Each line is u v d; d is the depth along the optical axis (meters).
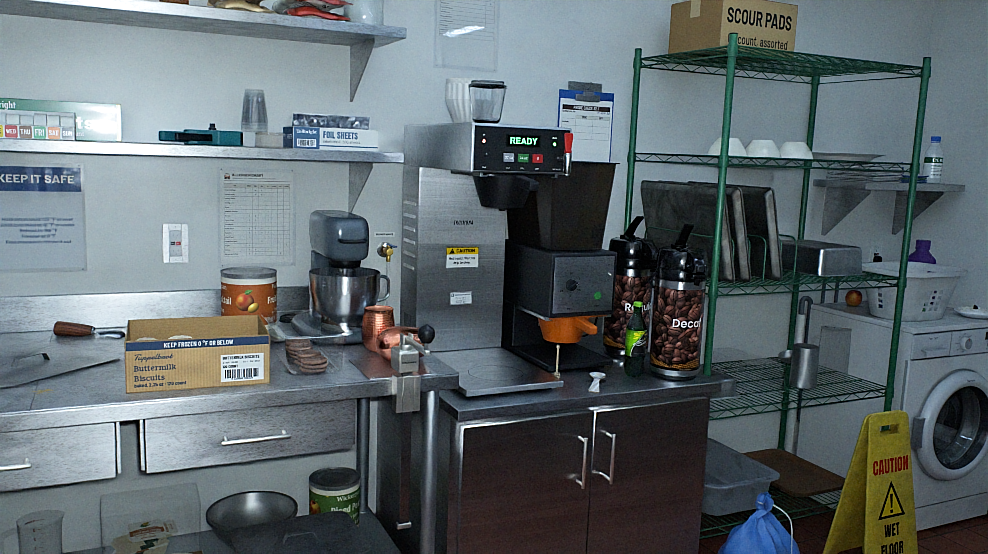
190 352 1.774
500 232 2.592
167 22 2.157
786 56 2.602
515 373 2.347
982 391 3.198
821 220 3.494
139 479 2.446
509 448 2.203
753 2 2.683
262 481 2.609
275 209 2.496
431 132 2.343
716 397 2.826
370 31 2.242
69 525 2.381
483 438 2.164
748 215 2.801
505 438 2.193
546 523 2.293
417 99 2.640
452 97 2.377
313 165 2.528
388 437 2.633
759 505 2.659
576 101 2.870
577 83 2.876
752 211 2.777
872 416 2.799
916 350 3.044
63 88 2.208
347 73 2.531
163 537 2.334
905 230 2.964
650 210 2.963
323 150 2.236
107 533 2.430
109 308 2.316
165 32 2.295
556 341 2.549
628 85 2.976
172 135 2.190
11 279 2.223
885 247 3.690
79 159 2.250
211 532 2.493
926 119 3.637
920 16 3.565
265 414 1.828
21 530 2.328
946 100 3.548
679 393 2.393
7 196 2.188
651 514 2.454
